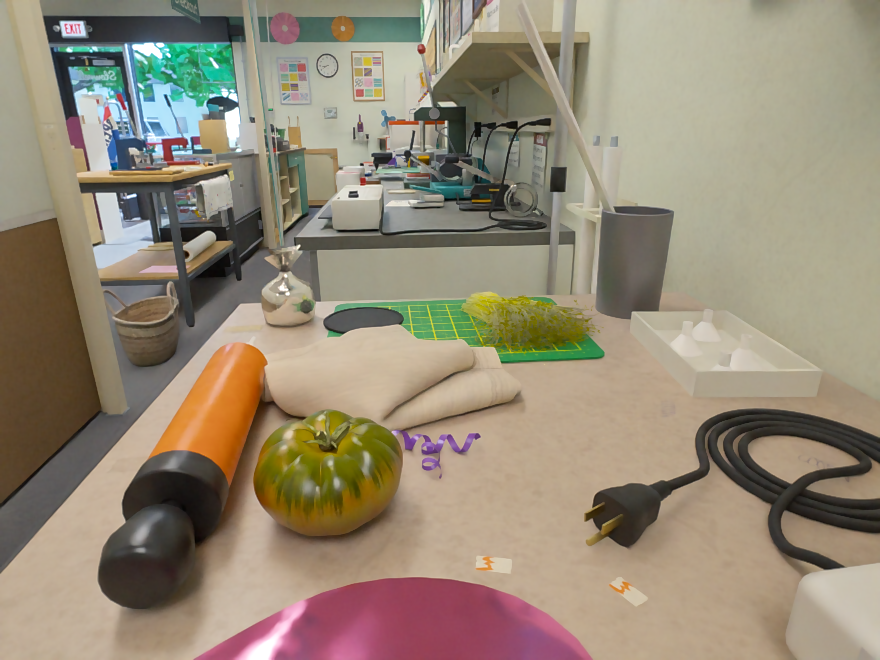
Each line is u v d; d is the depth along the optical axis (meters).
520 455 0.407
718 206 0.719
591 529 0.331
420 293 1.319
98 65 7.802
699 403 0.481
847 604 0.217
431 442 0.400
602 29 1.097
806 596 0.230
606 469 0.389
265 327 0.677
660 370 0.547
